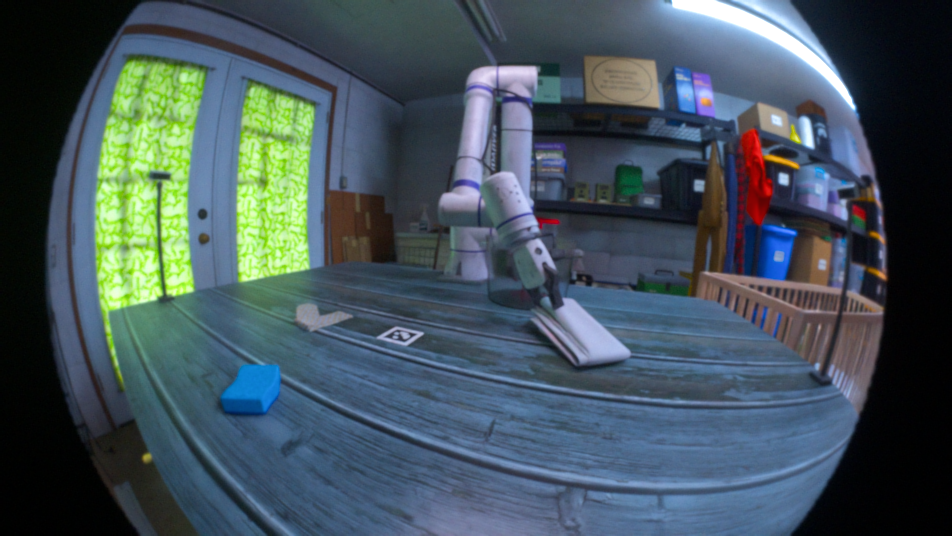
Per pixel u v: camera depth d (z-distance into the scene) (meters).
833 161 0.925
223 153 1.270
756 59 1.045
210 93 1.073
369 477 0.238
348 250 2.363
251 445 0.241
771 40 0.740
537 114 2.056
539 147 2.009
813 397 0.240
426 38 1.686
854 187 0.172
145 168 0.818
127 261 0.795
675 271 2.212
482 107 0.904
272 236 1.687
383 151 2.745
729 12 0.732
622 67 1.566
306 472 0.227
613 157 2.277
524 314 0.803
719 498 0.164
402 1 1.256
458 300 0.922
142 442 0.638
